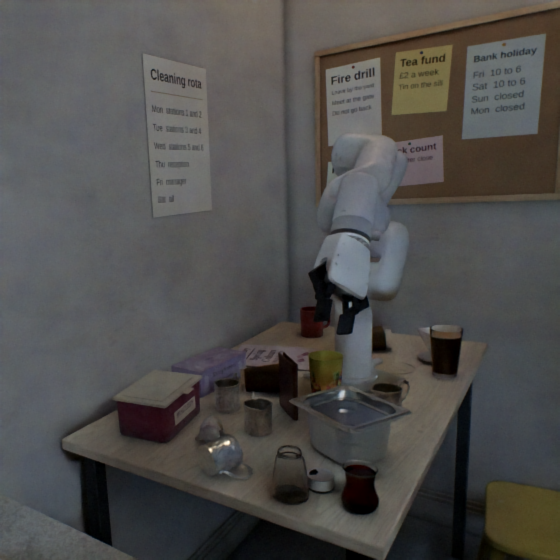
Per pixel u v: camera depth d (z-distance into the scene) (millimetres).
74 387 1267
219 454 1002
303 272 2151
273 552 1899
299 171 2084
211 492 975
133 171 1385
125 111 1346
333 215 1026
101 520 1241
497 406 1820
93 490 1230
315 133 2004
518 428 1795
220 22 1665
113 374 1374
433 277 1866
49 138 1159
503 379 1795
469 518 1926
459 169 1750
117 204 1344
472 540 1897
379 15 1816
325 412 1132
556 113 1575
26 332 1143
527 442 1786
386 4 1797
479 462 1888
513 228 1699
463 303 1825
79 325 1267
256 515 924
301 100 2028
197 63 1581
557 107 1571
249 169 1872
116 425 1267
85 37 1223
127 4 1327
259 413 1151
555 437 1736
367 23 1842
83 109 1232
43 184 1154
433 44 1729
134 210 1398
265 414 1156
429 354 1588
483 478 1889
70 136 1206
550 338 1694
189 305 1629
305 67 1996
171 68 1478
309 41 1970
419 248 1876
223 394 1293
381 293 1312
